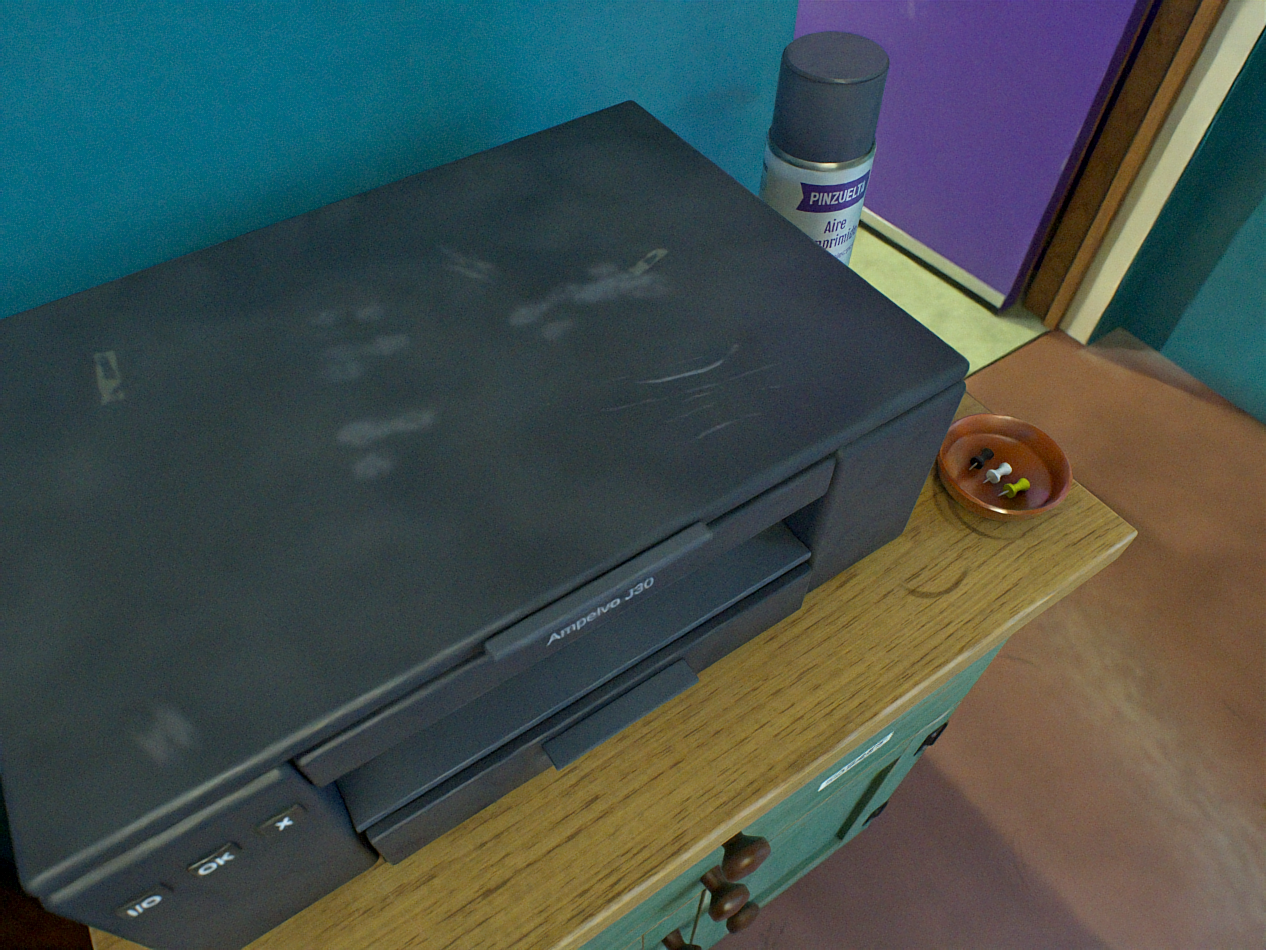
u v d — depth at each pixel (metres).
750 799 0.413
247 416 0.375
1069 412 1.549
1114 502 1.423
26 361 0.399
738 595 0.418
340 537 0.334
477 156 0.502
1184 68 1.265
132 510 0.344
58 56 0.439
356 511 0.342
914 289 1.768
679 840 0.402
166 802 0.272
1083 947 1.018
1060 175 1.456
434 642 0.305
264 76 0.500
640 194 0.475
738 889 0.573
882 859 1.083
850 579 0.489
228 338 0.407
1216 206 1.428
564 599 0.318
